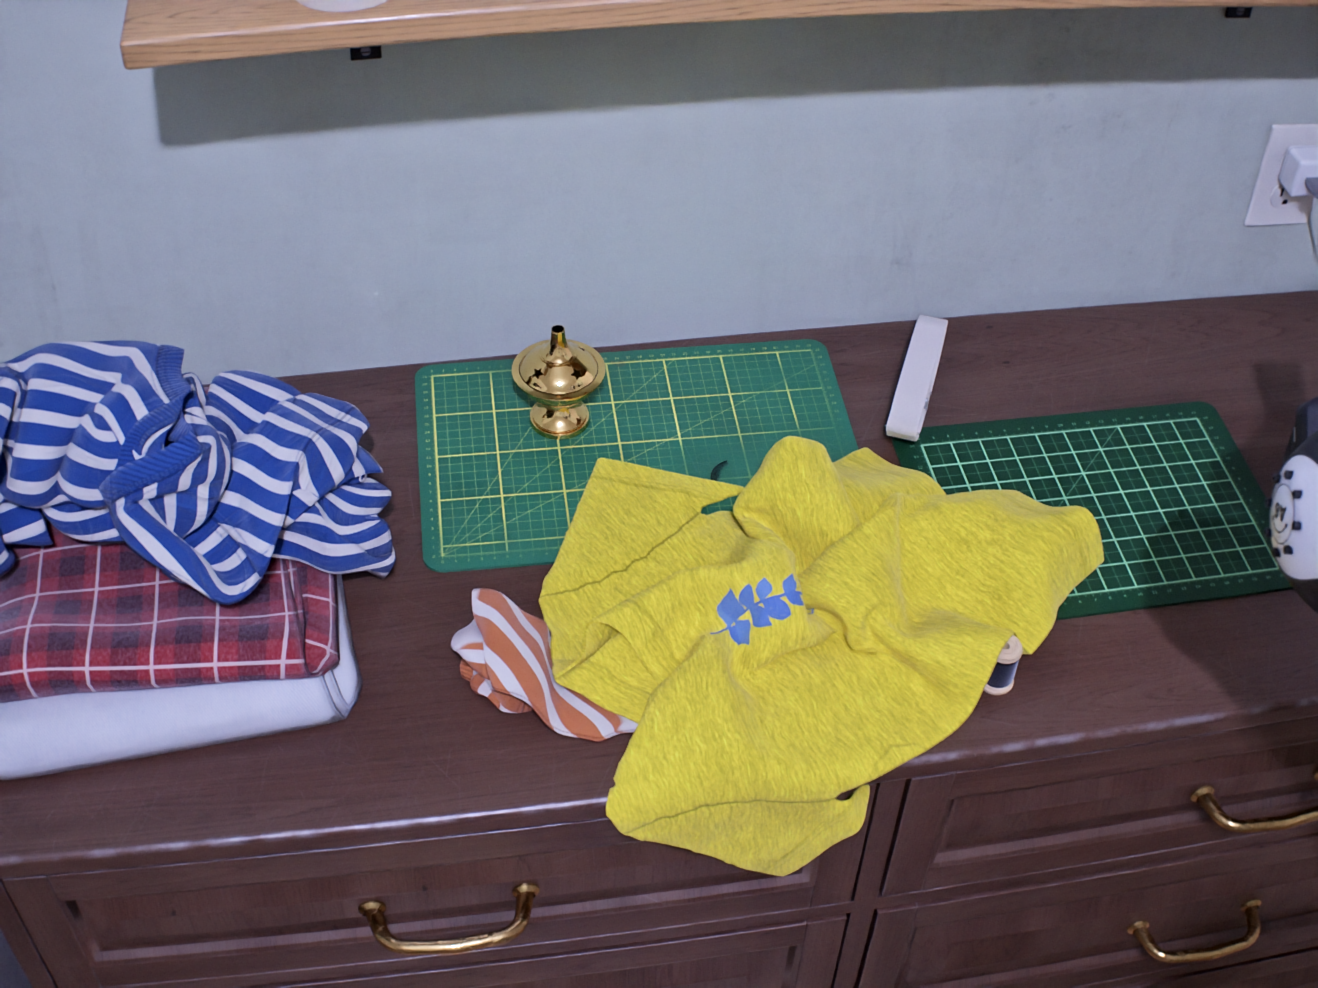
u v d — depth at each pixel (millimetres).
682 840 1163
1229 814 1337
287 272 1391
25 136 1252
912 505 1284
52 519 1154
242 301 1405
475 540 1297
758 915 1315
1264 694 1207
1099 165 1449
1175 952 1424
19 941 1183
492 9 1021
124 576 1184
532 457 1364
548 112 1324
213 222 1343
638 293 1471
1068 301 1560
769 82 1337
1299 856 1415
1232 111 1428
